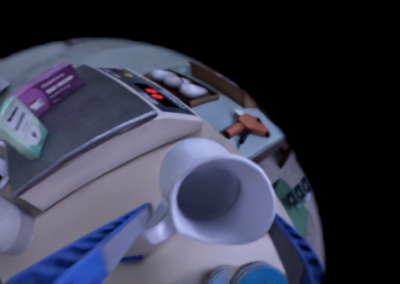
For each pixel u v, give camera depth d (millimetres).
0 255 393
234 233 102
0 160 360
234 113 303
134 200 299
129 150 265
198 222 137
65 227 339
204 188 161
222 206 152
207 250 253
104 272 89
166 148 286
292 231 55
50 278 75
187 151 111
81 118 226
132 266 291
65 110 240
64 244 336
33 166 245
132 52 304
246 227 93
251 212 86
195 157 99
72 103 238
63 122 237
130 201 301
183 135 256
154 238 133
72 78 211
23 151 220
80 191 336
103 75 226
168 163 129
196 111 357
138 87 233
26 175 247
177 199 175
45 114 255
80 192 336
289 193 445
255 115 275
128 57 335
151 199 289
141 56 330
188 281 260
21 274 78
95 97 223
